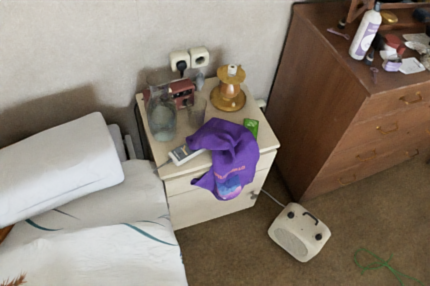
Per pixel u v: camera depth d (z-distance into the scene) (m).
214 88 1.196
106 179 0.904
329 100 1.052
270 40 1.213
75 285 0.736
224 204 1.343
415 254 1.422
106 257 0.815
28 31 0.834
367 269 1.382
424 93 0.998
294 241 1.304
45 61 0.942
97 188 0.915
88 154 0.863
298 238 1.265
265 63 1.316
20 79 0.956
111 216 0.925
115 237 0.835
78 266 0.772
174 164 1.022
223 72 1.086
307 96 1.180
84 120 0.991
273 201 1.575
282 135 1.470
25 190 0.804
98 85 1.110
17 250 0.761
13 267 0.736
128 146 1.289
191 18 1.012
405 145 1.413
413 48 0.961
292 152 1.416
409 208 1.572
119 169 0.910
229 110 1.143
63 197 0.873
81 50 0.964
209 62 1.207
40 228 0.868
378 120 1.035
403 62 0.929
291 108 1.324
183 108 1.146
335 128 1.060
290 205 1.333
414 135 1.344
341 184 1.414
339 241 1.463
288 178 1.520
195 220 1.387
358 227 1.506
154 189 0.979
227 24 1.082
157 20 0.975
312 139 1.225
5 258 0.748
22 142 0.935
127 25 0.952
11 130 1.118
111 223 0.917
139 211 0.945
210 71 1.250
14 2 0.745
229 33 1.119
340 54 0.920
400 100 0.969
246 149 1.049
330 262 1.403
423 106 1.093
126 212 0.936
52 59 0.947
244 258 1.407
